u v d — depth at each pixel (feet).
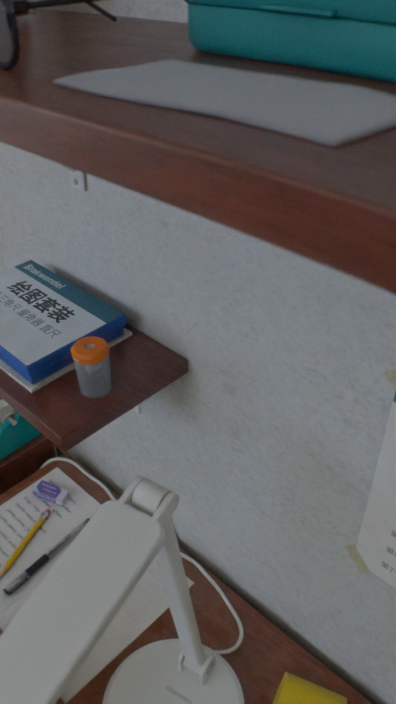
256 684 2.136
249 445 1.972
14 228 2.485
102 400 1.826
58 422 1.749
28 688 1.056
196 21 0.981
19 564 2.546
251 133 0.621
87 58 0.994
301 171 0.528
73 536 2.665
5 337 1.925
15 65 0.909
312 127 0.623
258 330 1.683
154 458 2.517
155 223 1.794
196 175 0.592
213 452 2.155
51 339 1.913
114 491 3.015
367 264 0.496
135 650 2.245
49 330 1.954
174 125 0.648
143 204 1.793
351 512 1.752
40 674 1.072
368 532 1.731
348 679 2.212
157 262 1.876
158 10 1.403
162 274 1.886
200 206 0.609
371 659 2.035
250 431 1.932
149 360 1.985
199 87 0.776
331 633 2.146
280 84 0.790
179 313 1.916
